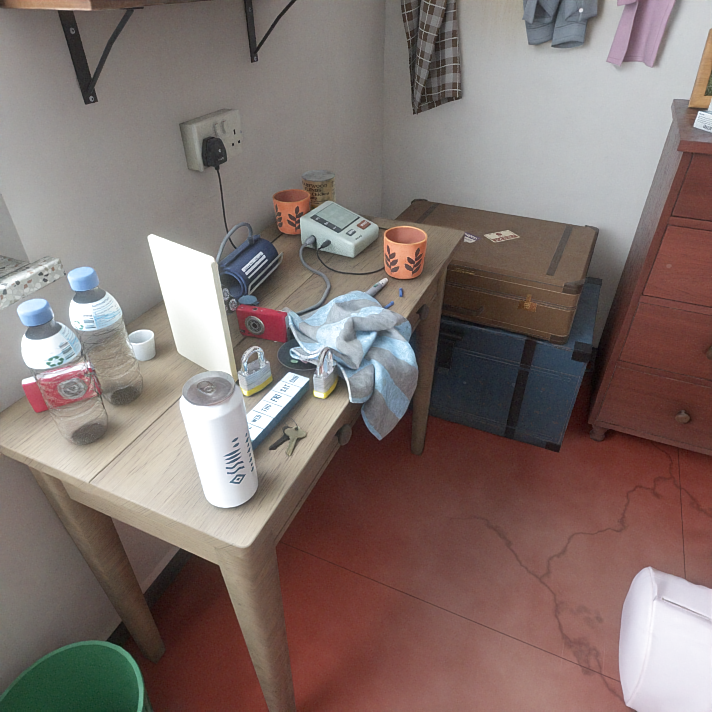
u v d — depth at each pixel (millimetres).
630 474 1612
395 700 1122
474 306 1529
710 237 1238
